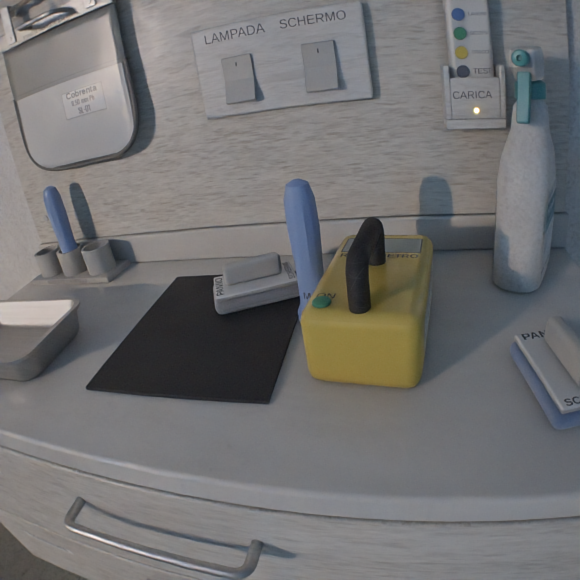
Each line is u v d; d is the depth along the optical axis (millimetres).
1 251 799
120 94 536
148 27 502
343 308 338
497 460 268
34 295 652
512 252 426
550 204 408
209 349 438
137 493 336
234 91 504
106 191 646
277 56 480
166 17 491
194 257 664
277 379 389
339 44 457
